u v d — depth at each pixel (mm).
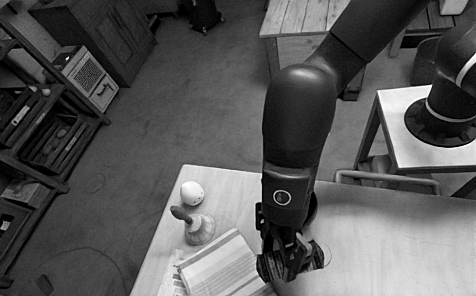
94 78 2196
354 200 596
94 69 2184
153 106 2286
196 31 2778
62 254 1704
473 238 504
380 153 1555
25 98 1669
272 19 1579
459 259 492
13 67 1881
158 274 612
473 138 771
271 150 342
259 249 588
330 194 617
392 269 508
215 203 676
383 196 585
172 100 2268
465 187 917
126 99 2433
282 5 1635
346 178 1522
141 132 2145
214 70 2352
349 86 1687
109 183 1934
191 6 2484
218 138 1915
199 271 575
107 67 2332
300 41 1500
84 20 1986
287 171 325
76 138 2020
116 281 1521
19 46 1593
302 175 319
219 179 712
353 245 547
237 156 1789
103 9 2136
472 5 1715
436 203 552
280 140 322
